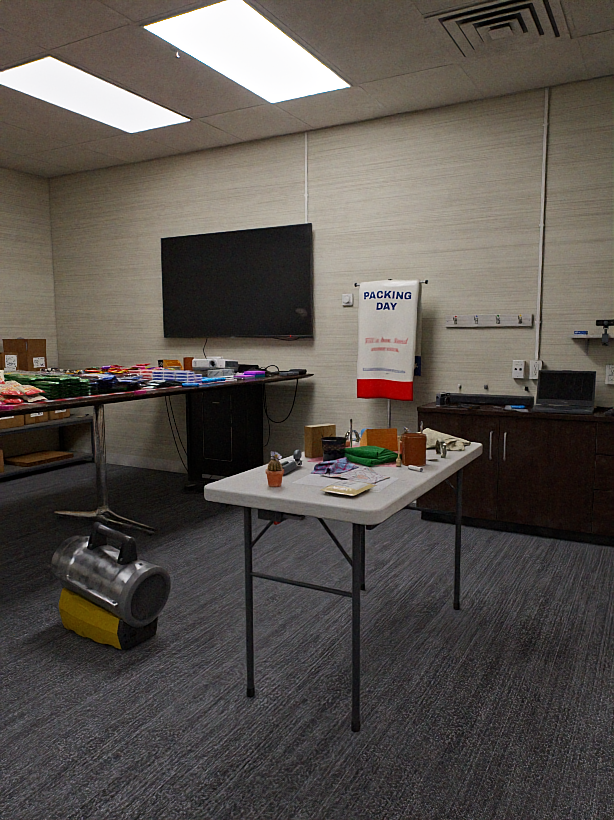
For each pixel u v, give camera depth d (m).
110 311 5.810
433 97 4.010
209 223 5.170
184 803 1.649
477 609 2.797
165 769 1.778
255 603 2.872
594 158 3.771
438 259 4.290
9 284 5.717
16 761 1.815
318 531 3.913
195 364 4.809
